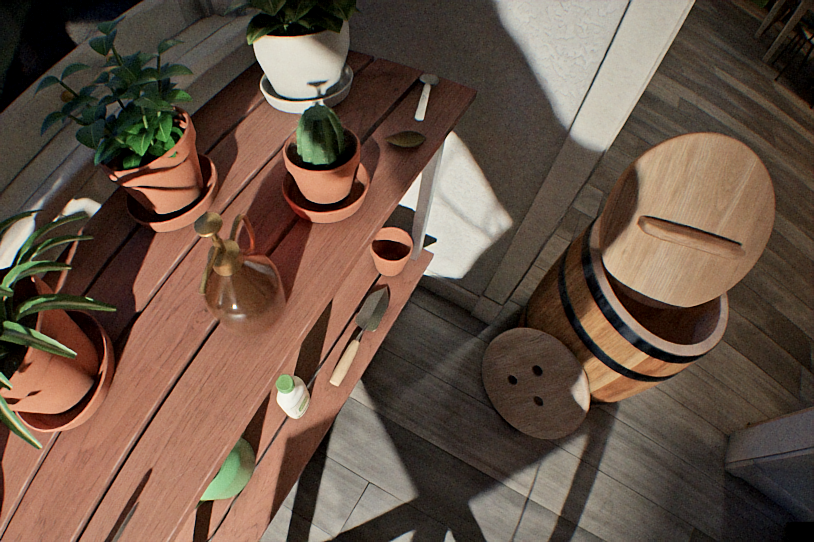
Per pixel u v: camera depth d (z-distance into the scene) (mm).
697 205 590
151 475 368
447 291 1201
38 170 416
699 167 542
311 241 442
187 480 366
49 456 377
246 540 784
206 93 548
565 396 901
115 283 439
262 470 828
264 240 446
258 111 522
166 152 364
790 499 896
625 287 762
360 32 592
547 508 1034
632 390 842
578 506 1029
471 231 925
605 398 927
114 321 423
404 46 580
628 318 688
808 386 1084
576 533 1006
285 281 427
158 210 438
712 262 653
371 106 515
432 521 1042
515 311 1222
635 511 1011
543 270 1266
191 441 378
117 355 409
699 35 1932
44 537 349
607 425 1096
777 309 1193
